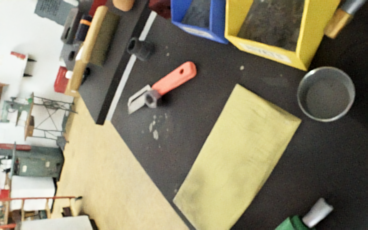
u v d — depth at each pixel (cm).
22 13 253.2
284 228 17.8
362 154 16.5
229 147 26.8
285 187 21.1
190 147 31.8
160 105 38.5
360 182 16.2
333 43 19.4
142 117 42.1
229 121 27.5
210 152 28.9
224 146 27.4
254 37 23.3
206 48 32.6
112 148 224.6
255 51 24.7
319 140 19.4
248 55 27.0
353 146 17.1
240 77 27.4
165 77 36.6
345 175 17.2
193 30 31.5
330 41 19.7
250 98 25.7
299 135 21.0
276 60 23.9
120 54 54.7
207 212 27.4
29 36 272.5
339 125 18.3
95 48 59.1
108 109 59.4
